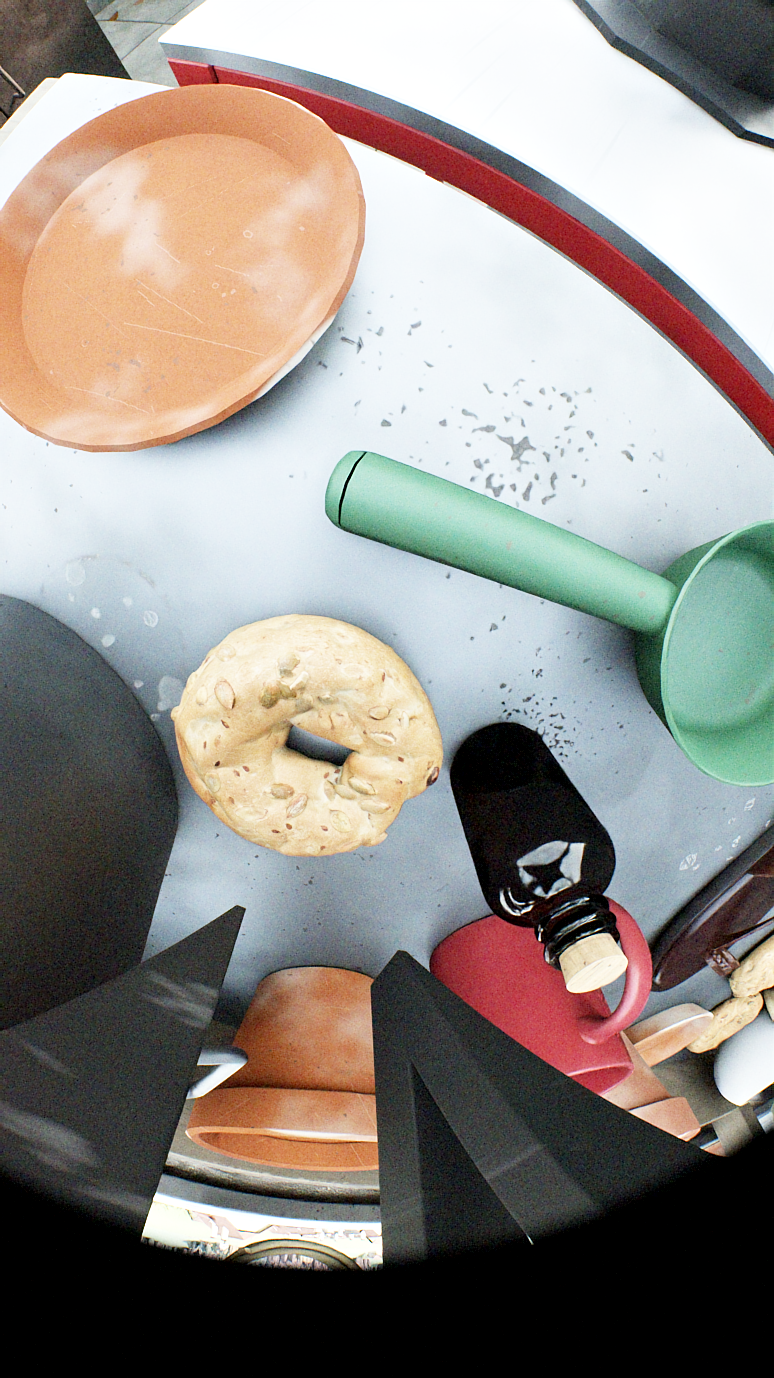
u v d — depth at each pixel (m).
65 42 0.445
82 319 0.140
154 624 0.162
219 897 0.183
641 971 0.106
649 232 0.136
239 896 0.182
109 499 0.155
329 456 0.152
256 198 0.132
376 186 0.136
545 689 0.162
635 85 0.120
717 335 0.153
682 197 0.131
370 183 0.136
